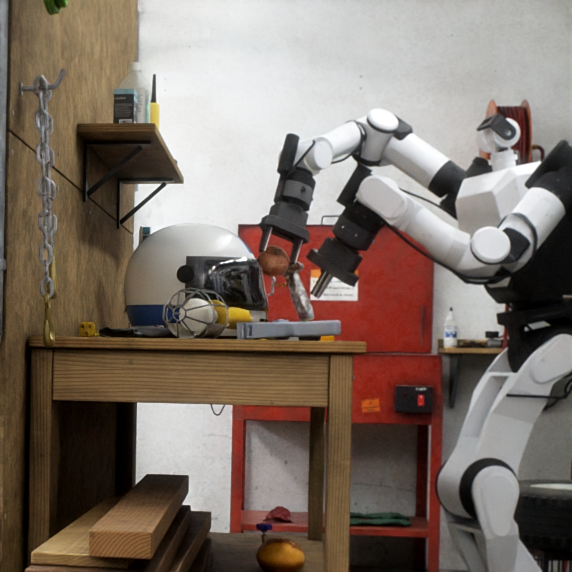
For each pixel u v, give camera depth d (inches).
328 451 88.93
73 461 114.40
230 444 233.30
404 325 226.69
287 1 231.21
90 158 120.69
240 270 133.02
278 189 127.36
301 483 231.31
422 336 226.08
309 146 127.08
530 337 122.01
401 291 226.55
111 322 137.96
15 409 88.84
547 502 168.48
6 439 86.12
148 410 235.65
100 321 129.57
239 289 131.60
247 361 89.90
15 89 86.65
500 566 120.35
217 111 233.33
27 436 93.28
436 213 227.27
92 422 125.51
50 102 99.62
